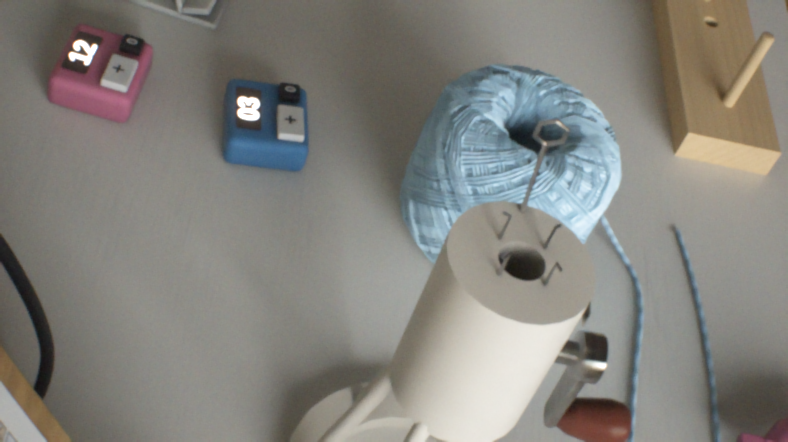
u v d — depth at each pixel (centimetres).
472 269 46.0
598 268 71.6
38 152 66.4
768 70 87.5
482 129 63.8
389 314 65.6
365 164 71.9
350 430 55.0
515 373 47.4
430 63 78.8
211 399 59.7
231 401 60.0
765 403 68.5
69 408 57.5
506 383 47.8
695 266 73.7
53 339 59.6
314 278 65.9
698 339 70.1
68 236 63.5
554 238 48.0
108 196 65.7
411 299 66.7
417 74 77.9
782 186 80.2
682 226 75.5
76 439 56.7
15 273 50.5
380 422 60.8
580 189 63.7
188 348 61.2
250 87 70.5
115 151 67.8
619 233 73.7
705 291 72.6
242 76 73.8
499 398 48.5
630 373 67.3
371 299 66.0
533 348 46.3
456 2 83.3
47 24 72.4
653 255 73.3
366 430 60.9
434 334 47.7
